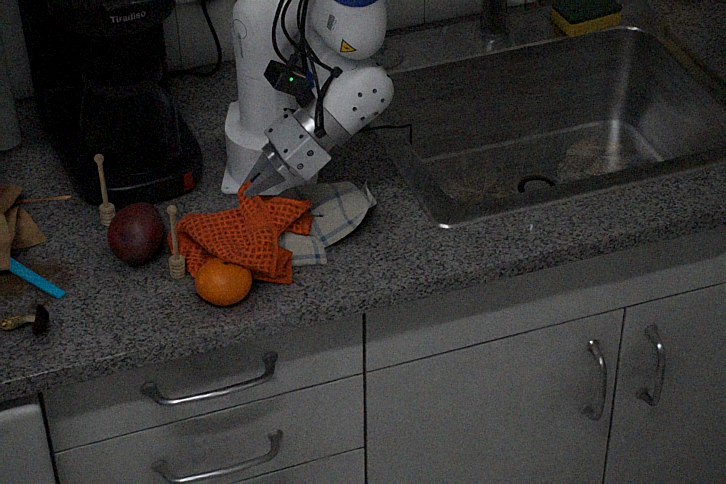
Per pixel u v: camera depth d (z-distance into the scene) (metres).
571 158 2.368
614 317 2.105
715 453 2.381
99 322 1.819
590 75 2.401
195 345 1.807
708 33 2.350
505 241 1.939
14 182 2.049
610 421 2.249
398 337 1.979
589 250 1.947
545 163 2.369
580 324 2.089
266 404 1.967
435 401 2.080
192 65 2.280
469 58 2.302
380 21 1.764
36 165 2.080
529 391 2.137
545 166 2.362
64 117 2.086
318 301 1.847
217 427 1.961
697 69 2.263
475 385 2.089
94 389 1.846
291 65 1.798
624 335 2.136
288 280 1.874
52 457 1.918
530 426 2.185
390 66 2.271
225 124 2.025
